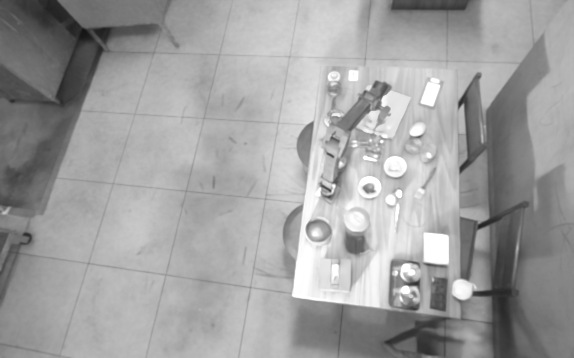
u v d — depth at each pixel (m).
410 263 1.446
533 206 1.678
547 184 1.575
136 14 2.650
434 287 1.452
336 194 1.635
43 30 2.686
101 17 2.688
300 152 2.045
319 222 1.592
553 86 1.600
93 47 3.138
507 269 1.373
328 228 1.576
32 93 2.759
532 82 1.801
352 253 1.549
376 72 1.828
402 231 1.550
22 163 2.834
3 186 2.788
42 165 2.801
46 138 2.882
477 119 1.558
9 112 3.027
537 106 1.727
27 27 2.557
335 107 1.795
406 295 1.406
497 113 2.220
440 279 1.462
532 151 1.736
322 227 1.587
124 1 2.534
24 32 2.539
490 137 2.308
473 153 1.581
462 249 1.734
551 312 1.457
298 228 1.894
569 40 1.507
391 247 1.534
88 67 3.069
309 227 1.588
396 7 2.794
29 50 2.589
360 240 1.562
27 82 2.607
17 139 2.920
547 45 1.686
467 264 1.709
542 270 1.552
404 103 1.733
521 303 1.707
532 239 1.660
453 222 1.532
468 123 1.673
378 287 1.489
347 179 1.662
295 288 1.534
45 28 2.701
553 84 1.601
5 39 2.409
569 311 1.342
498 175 2.117
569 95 1.470
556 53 1.600
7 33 2.419
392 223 1.567
